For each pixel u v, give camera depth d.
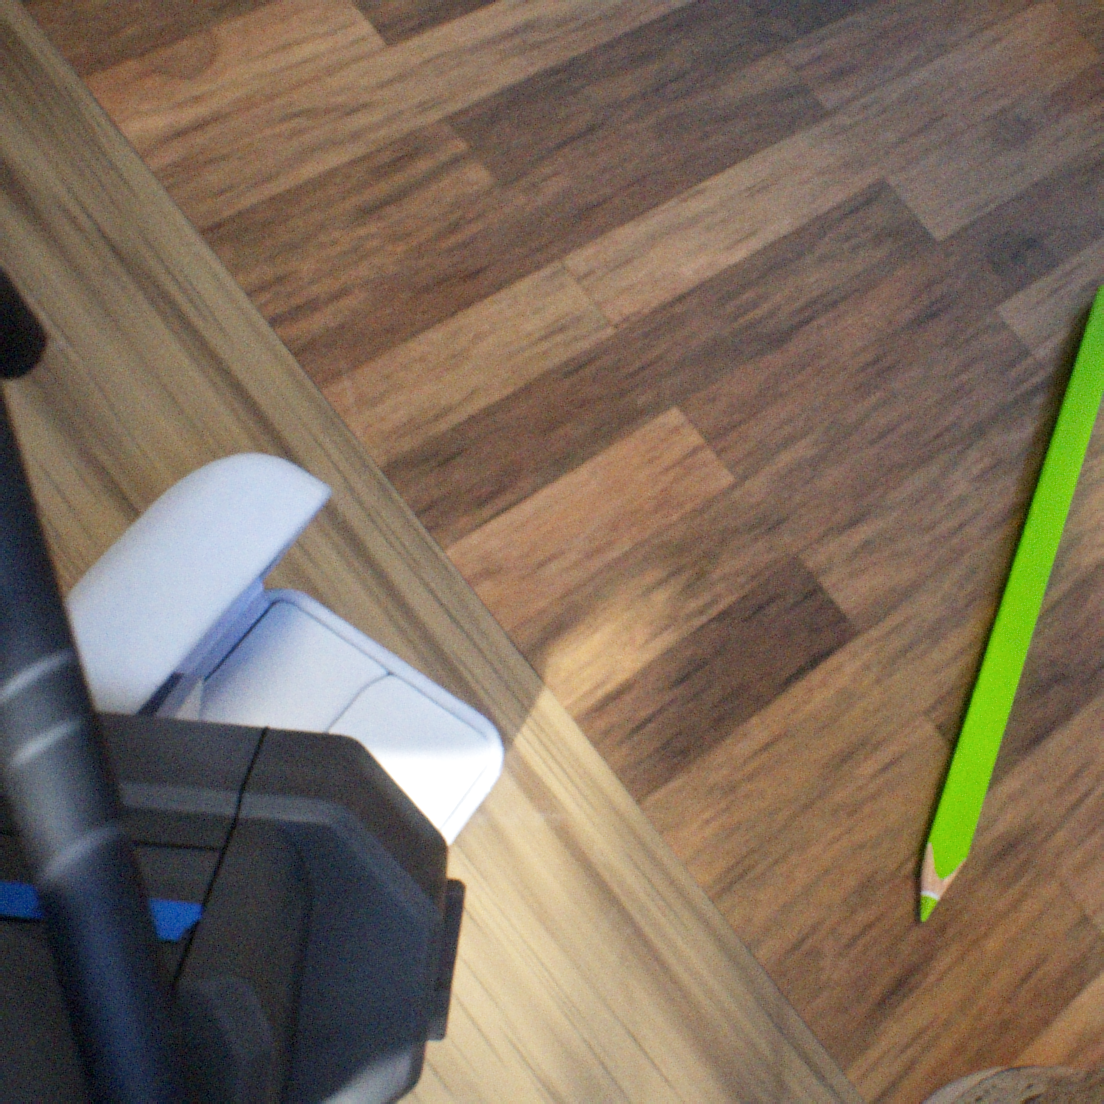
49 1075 0.141
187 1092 0.114
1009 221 0.443
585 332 0.386
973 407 0.414
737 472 0.384
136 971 0.112
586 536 0.365
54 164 0.361
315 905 0.216
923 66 0.456
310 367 0.360
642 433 0.380
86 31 0.376
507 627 0.351
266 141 0.379
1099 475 0.418
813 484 0.390
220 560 0.263
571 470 0.371
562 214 0.398
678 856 0.343
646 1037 0.326
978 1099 0.317
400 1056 0.223
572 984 0.326
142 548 0.263
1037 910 0.364
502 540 0.358
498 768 0.321
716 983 0.335
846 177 0.431
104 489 0.336
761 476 0.386
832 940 0.346
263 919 0.192
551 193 0.399
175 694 0.278
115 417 0.342
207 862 0.200
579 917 0.332
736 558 0.375
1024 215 0.446
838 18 0.453
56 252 0.353
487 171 0.396
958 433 0.409
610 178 0.407
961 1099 0.321
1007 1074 0.323
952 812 0.358
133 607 0.256
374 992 0.220
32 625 0.111
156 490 0.339
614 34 0.425
